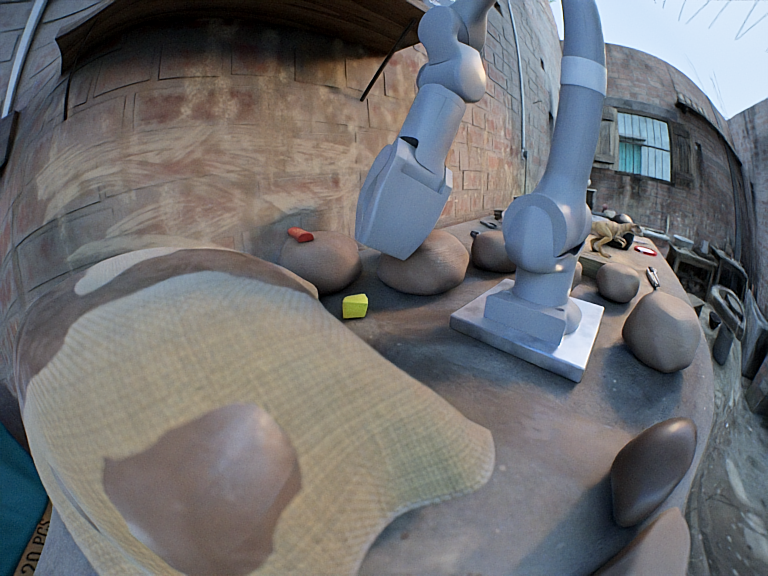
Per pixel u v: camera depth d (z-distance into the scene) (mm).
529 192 1563
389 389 111
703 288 1470
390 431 103
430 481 99
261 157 421
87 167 218
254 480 61
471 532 92
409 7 326
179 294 98
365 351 122
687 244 1601
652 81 1398
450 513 106
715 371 561
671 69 889
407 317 318
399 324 304
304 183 497
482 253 438
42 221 167
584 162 184
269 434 75
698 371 126
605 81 143
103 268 130
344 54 470
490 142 1018
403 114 629
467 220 994
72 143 181
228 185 397
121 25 117
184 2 178
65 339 55
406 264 343
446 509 109
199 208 372
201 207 374
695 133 1135
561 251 196
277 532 53
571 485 102
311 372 96
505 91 1059
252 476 61
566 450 127
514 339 230
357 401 99
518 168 1321
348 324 309
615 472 78
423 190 281
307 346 104
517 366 219
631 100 1816
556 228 193
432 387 206
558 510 89
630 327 197
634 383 162
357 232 305
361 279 442
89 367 52
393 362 241
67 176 192
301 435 83
